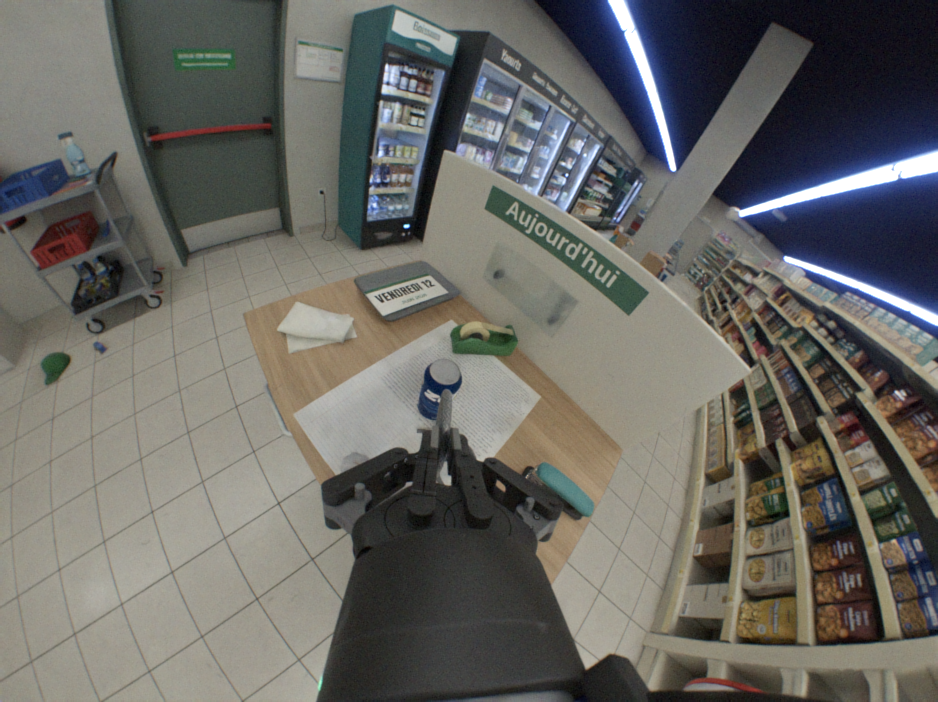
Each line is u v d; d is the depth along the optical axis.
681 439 2.062
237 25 0.640
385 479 0.144
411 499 0.099
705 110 1.978
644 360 0.443
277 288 1.614
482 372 0.568
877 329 0.732
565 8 1.413
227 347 1.202
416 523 0.092
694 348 0.368
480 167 0.492
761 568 0.725
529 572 0.061
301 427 0.362
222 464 0.862
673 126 3.160
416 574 0.052
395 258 2.311
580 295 0.482
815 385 1.124
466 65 1.367
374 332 0.537
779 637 0.425
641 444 1.846
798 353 1.476
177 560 0.542
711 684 0.052
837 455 0.687
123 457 0.618
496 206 0.515
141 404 0.787
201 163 1.124
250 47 0.802
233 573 0.630
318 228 2.203
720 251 6.167
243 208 1.627
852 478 0.563
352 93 1.340
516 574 0.058
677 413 0.430
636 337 0.437
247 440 0.979
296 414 0.371
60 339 0.616
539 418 0.539
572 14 1.476
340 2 0.837
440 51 1.188
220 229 1.575
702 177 1.262
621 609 1.000
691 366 0.382
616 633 0.906
